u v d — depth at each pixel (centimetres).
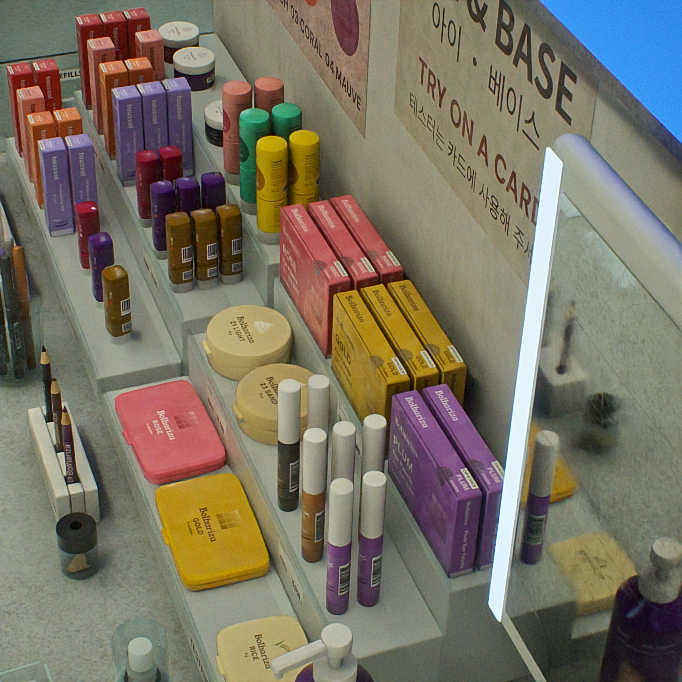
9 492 134.7
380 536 111.8
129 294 143.4
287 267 135.9
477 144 112.4
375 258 128.8
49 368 132.7
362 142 136.1
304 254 130.3
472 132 112.8
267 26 156.3
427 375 117.6
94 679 119.4
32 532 131.1
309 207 134.5
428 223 124.9
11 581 126.8
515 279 110.9
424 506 113.8
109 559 129.0
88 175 155.9
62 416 126.1
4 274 138.2
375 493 108.7
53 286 157.5
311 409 117.7
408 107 123.9
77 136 155.1
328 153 145.7
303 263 131.1
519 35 102.4
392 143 129.1
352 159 139.5
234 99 144.8
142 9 166.6
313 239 130.7
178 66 163.1
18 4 280.6
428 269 126.9
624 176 92.9
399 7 121.7
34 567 128.1
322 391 116.4
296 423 117.8
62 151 153.3
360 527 111.7
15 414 142.5
